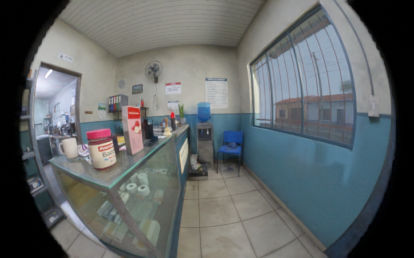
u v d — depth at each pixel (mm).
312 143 597
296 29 538
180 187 998
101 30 662
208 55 1974
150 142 533
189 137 2177
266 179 1259
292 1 291
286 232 499
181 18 1081
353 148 226
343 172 274
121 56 1686
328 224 224
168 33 1415
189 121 2133
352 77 189
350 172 218
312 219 395
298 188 680
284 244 386
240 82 2075
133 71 1830
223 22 1220
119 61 1720
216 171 1939
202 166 1825
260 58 1384
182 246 518
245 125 2013
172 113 1091
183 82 2011
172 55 1890
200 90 2071
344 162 283
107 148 229
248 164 1881
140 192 480
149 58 1833
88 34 541
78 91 837
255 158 1623
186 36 1594
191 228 731
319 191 440
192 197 1219
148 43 1572
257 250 423
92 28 494
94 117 1292
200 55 1957
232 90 2136
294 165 790
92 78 1085
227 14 1020
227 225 760
